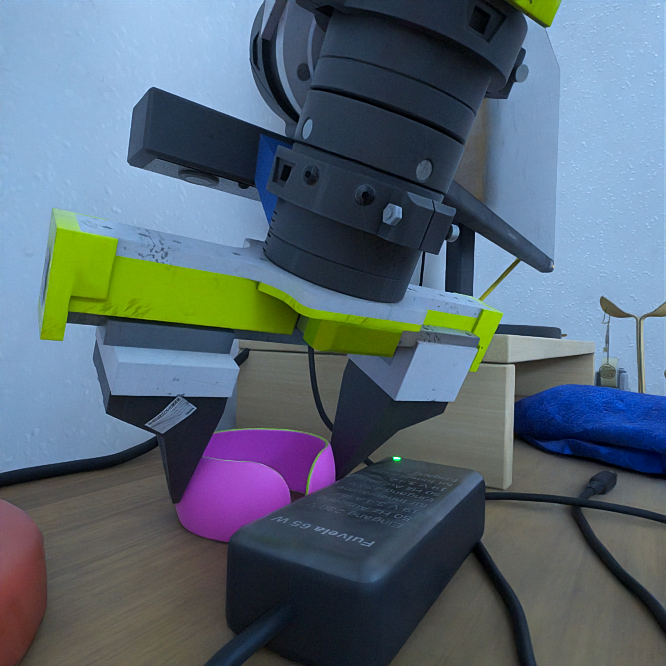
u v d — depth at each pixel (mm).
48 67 315
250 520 184
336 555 117
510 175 501
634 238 845
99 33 343
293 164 155
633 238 846
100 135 345
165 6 388
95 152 342
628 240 850
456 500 166
